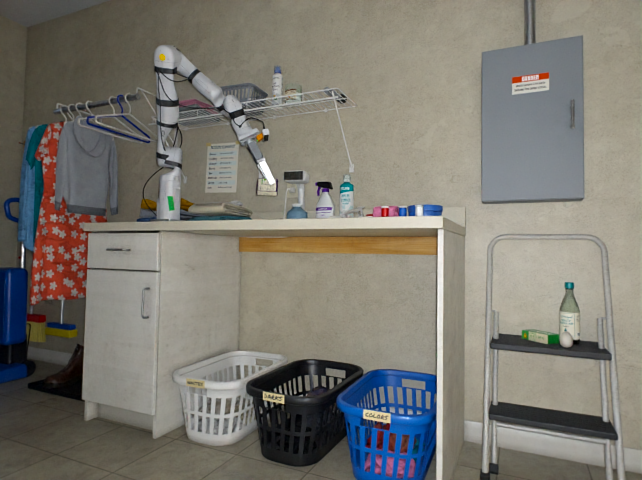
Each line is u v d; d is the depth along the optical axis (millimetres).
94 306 1946
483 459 1509
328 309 2117
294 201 2223
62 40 3064
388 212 1460
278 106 1985
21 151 3205
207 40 2512
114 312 1892
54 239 2340
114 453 1653
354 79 2114
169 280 1859
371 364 2013
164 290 1832
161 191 1905
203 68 2515
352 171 2091
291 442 1563
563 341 1519
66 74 3029
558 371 1696
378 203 2034
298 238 2170
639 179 1614
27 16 3094
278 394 1547
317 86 2197
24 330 2631
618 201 1639
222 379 2107
